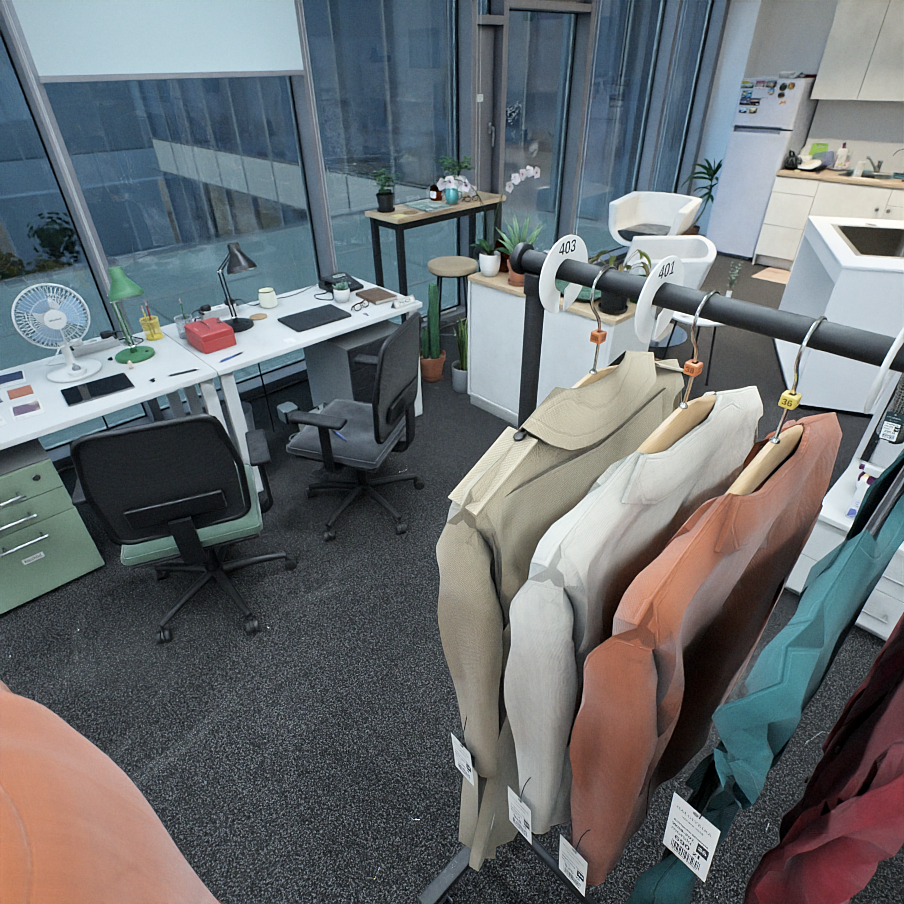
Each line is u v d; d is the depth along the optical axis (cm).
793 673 40.0
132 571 250.5
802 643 40.6
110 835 31.5
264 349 265.5
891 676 60.9
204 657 213.5
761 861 65.0
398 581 243.4
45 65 240.2
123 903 29.1
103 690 202.8
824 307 429.3
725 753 47.6
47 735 35.4
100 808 32.3
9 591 227.4
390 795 172.3
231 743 186.2
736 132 575.3
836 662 207.8
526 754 77.0
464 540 62.0
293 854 159.8
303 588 241.0
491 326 324.1
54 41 239.1
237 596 223.7
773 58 587.9
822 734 185.8
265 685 203.5
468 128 413.9
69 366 244.3
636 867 156.0
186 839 163.3
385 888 152.9
